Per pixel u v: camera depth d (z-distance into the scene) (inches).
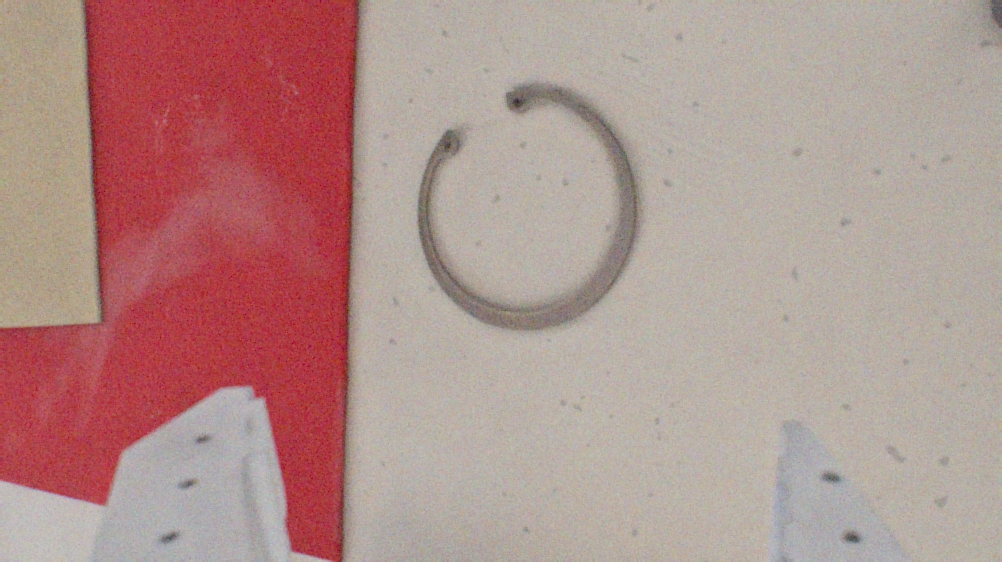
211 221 9.97
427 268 8.82
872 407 6.98
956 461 6.72
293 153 9.42
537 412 8.30
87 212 10.79
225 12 9.81
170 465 3.88
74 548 11.31
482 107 8.50
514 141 8.36
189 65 10.07
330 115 9.18
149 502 3.60
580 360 8.10
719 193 7.49
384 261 9.06
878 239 6.93
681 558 7.70
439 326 8.77
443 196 8.72
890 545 3.15
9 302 11.50
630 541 7.91
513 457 8.43
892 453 6.92
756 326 7.37
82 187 10.82
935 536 6.79
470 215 8.59
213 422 4.25
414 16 8.83
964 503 6.70
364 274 9.17
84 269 10.83
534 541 8.35
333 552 9.28
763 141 7.32
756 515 7.40
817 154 7.13
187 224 10.14
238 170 9.77
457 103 8.63
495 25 8.42
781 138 7.25
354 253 9.22
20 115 11.32
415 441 8.93
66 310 11.00
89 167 10.77
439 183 8.74
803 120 7.17
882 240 6.92
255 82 9.63
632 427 7.88
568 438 8.17
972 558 6.68
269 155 9.57
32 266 11.27
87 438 10.98
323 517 9.33
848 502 3.40
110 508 3.58
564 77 8.11
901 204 6.85
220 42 9.85
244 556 3.18
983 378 6.62
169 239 10.27
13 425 11.63
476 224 8.56
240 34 9.72
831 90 7.07
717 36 7.47
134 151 10.51
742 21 7.37
